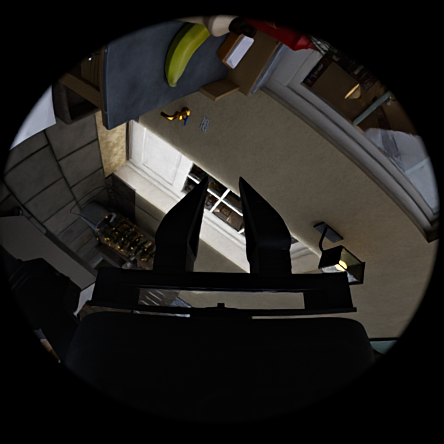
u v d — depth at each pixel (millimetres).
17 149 912
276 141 906
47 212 1560
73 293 235
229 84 670
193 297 5107
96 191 2049
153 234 2858
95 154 1618
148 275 110
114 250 3054
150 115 1170
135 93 388
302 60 654
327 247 1252
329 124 788
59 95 778
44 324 187
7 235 943
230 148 1069
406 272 1035
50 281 242
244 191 147
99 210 2076
